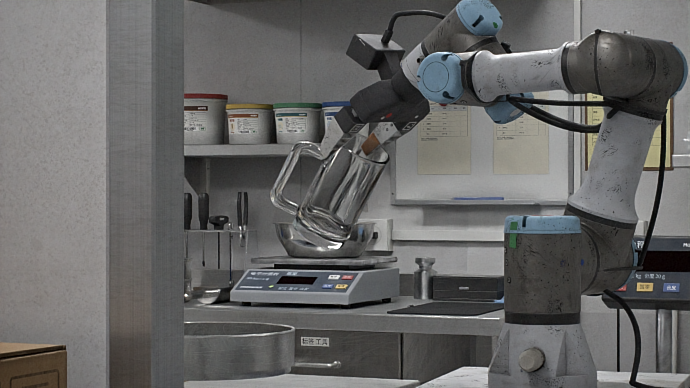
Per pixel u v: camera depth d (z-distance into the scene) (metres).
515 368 1.882
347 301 3.797
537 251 1.888
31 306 1.558
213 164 4.576
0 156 1.572
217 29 4.572
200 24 4.594
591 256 1.938
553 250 1.887
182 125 1.554
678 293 3.643
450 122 4.291
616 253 1.989
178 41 1.547
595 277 1.958
